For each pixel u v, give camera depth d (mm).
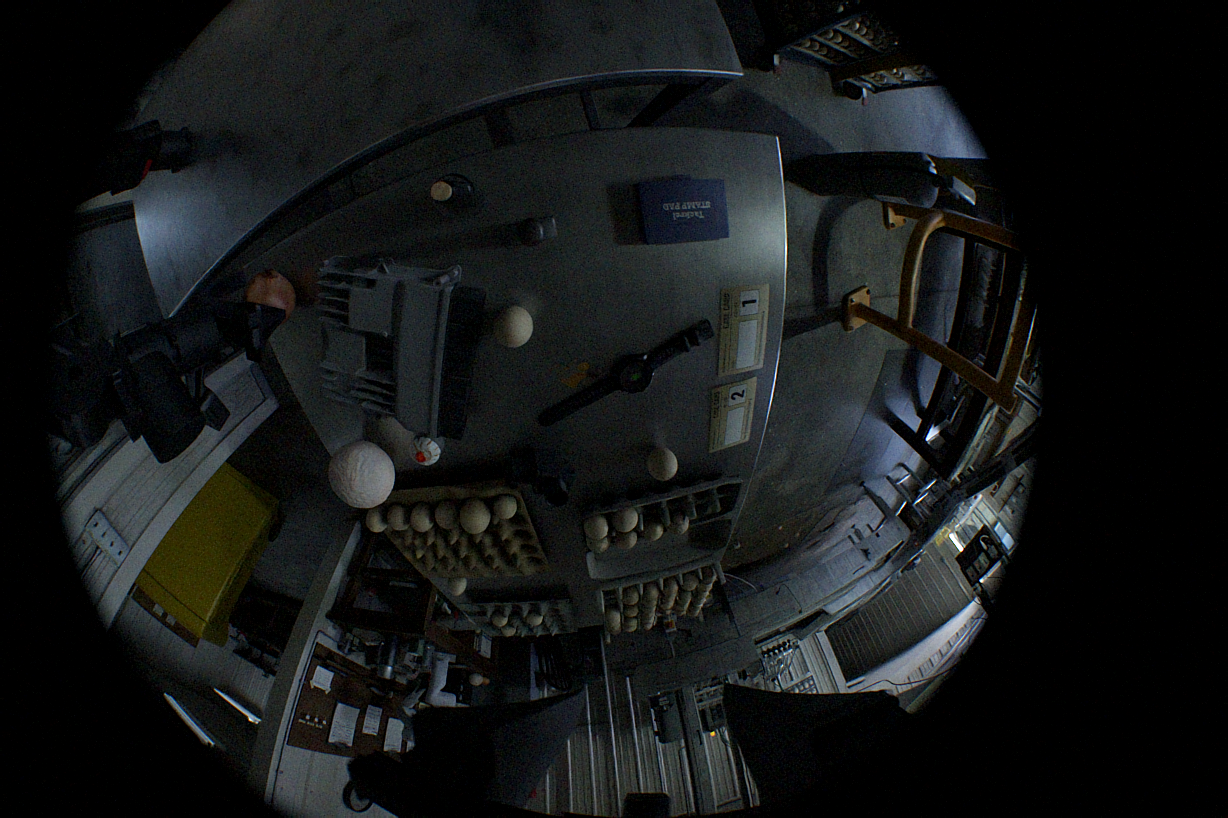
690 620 1639
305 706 766
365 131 219
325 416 417
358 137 222
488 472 468
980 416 678
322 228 288
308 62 160
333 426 426
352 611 1331
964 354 823
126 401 92
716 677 1161
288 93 176
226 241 251
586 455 454
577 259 322
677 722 1391
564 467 418
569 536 554
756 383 400
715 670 1170
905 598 2116
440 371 336
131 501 429
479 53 188
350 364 352
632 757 1556
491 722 55
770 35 456
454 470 466
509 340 302
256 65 139
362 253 308
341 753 728
